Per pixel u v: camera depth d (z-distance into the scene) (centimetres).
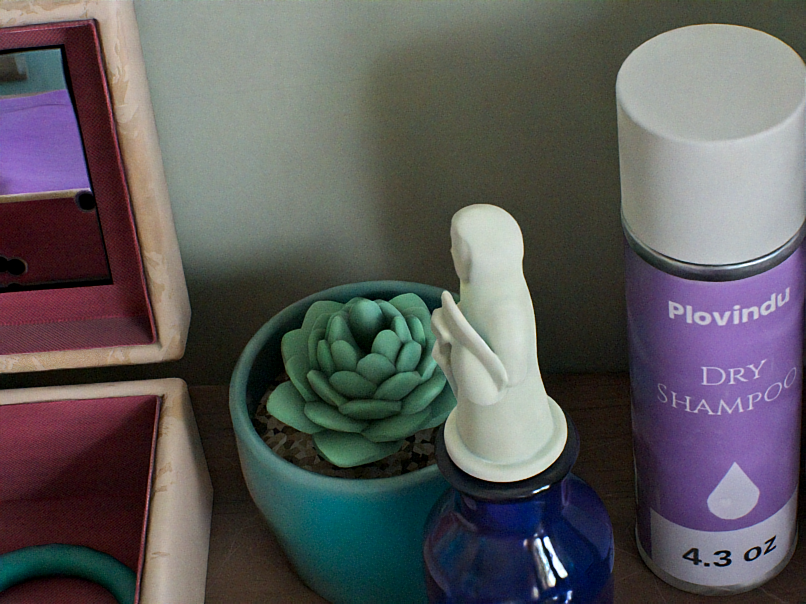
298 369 59.7
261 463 58.8
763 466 58.3
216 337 71.7
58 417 63.6
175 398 62.7
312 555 60.3
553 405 53.1
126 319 64.2
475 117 64.6
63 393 63.3
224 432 68.6
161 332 62.8
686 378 55.8
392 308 59.7
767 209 51.9
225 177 66.8
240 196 67.3
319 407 58.9
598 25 61.9
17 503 66.2
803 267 54.7
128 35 58.2
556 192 66.5
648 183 52.0
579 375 68.7
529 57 62.9
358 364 58.5
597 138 64.9
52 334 64.0
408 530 58.6
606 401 67.8
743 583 61.5
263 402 62.5
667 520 60.3
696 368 55.4
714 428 56.9
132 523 65.1
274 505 59.6
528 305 49.4
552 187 66.3
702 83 51.7
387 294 63.1
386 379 58.7
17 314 64.5
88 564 63.1
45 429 64.0
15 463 65.1
